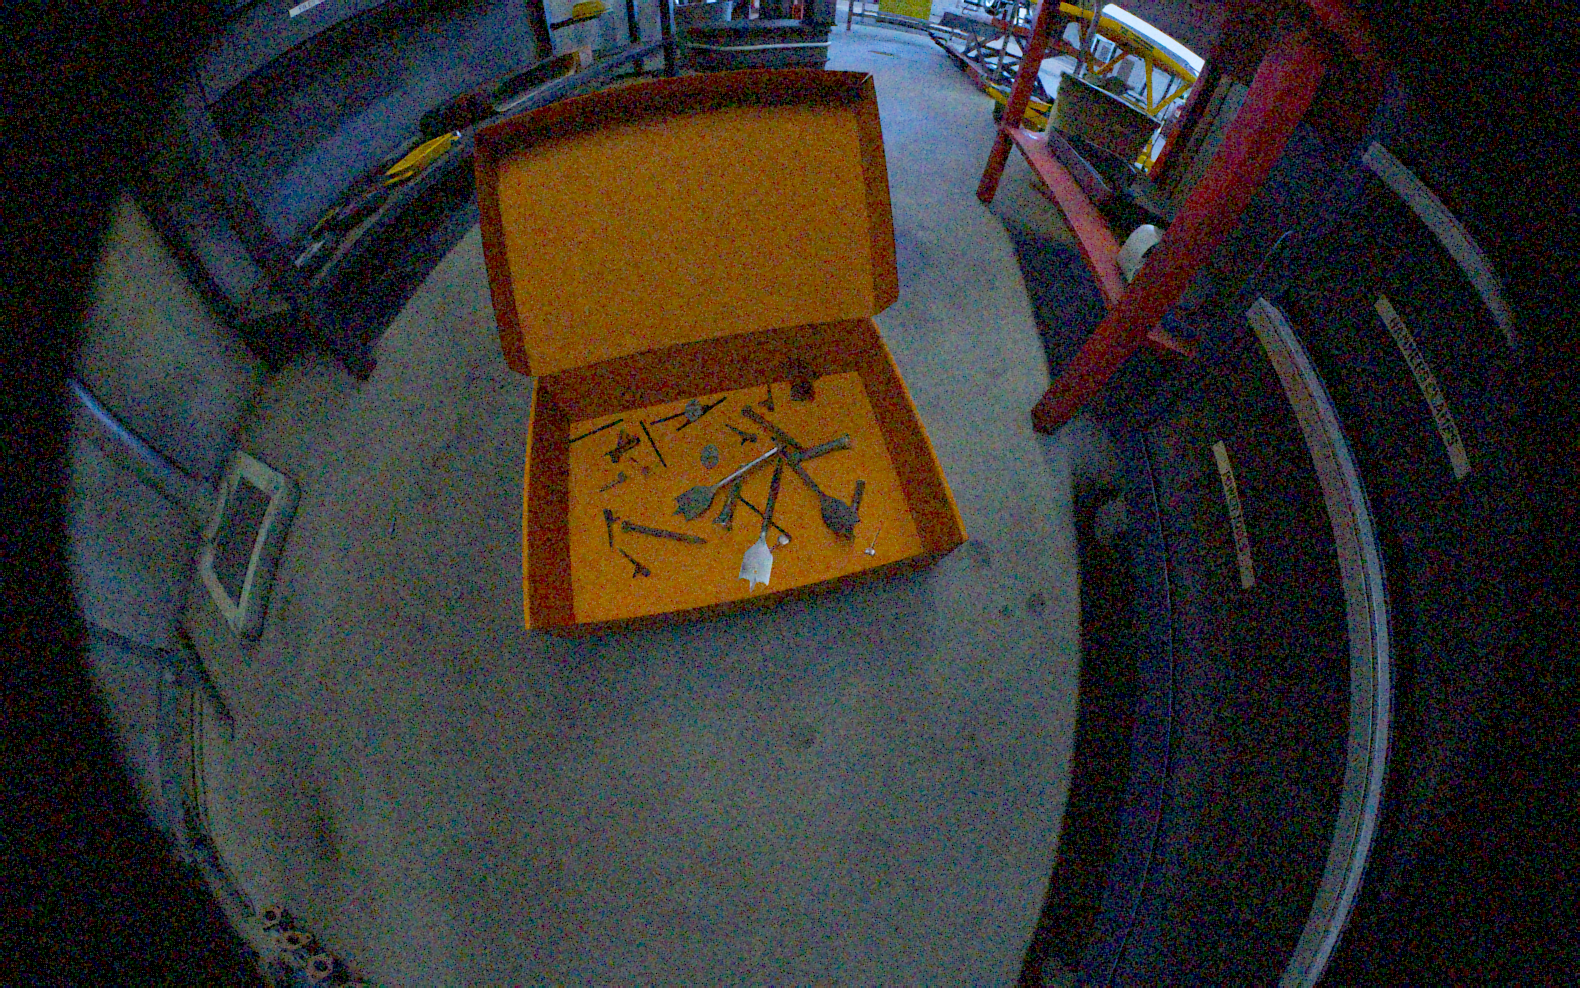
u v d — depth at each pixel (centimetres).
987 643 41.1
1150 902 13.6
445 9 44.4
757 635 40.8
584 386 44.9
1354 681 6.5
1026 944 24.0
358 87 41.5
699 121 33.3
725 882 29.1
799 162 37.4
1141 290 30.7
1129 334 34.6
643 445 49.2
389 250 73.8
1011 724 37.1
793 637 40.9
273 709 25.5
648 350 43.1
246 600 27.9
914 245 70.8
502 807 29.7
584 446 48.8
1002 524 47.2
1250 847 8.9
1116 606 42.9
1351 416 17.7
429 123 61.0
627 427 50.2
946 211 78.6
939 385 55.7
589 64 88.1
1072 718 37.1
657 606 41.2
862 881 29.6
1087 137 69.0
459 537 42.6
